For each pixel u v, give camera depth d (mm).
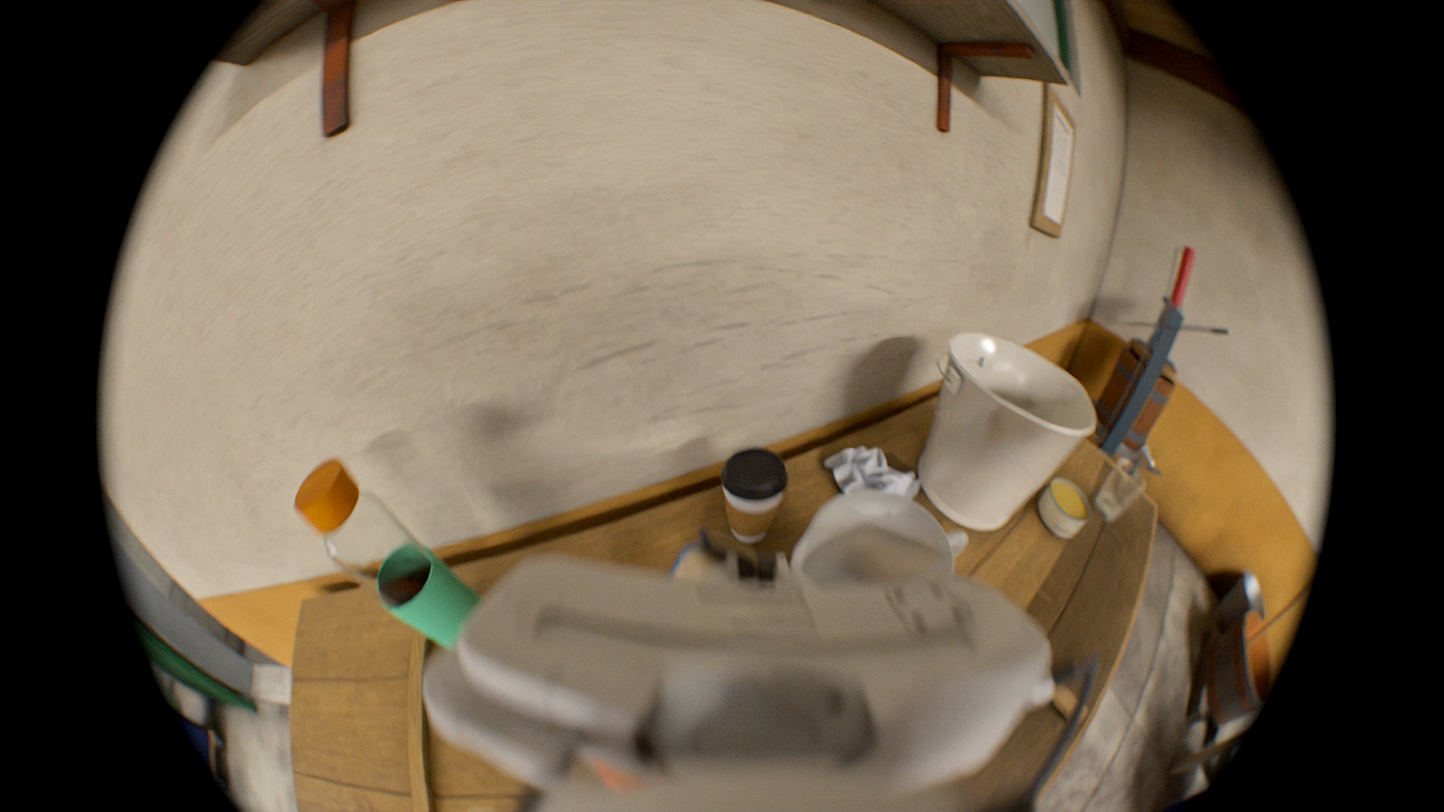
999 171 385
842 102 251
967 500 355
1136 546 267
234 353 103
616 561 361
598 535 388
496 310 251
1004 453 289
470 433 298
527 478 360
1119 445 894
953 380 328
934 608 99
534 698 62
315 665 160
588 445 373
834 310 415
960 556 340
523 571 118
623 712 61
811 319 407
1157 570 739
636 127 212
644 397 370
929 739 53
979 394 296
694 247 298
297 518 214
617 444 390
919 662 76
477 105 146
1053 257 659
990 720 51
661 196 257
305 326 154
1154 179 523
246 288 93
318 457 210
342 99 72
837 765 64
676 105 211
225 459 119
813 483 450
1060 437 238
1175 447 854
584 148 207
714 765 65
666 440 419
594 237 255
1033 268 622
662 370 361
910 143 305
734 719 64
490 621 82
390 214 160
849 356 477
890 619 97
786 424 501
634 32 155
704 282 323
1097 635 199
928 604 102
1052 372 341
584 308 287
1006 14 91
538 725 60
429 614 190
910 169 329
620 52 164
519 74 145
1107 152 535
